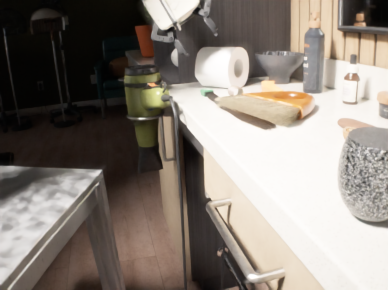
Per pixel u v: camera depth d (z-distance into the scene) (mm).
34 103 4019
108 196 1953
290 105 524
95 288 1224
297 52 846
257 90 759
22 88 3914
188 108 622
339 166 243
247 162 371
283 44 932
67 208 495
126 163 2423
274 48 929
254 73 939
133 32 4060
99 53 4037
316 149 397
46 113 4090
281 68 784
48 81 3979
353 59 579
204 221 1065
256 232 386
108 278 694
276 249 336
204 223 1068
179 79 895
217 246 1115
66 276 1287
